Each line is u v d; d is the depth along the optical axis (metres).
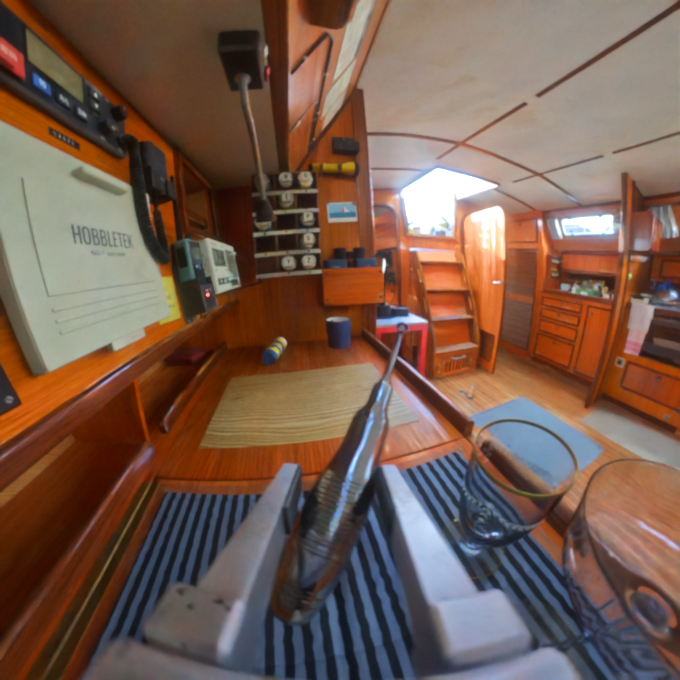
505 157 1.139
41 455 0.077
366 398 0.463
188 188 0.512
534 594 0.094
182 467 0.268
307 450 0.326
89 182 0.123
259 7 0.113
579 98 0.464
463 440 0.313
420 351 1.503
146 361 0.230
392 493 0.076
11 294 0.070
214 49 0.151
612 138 0.592
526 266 2.251
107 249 0.157
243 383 0.541
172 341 0.304
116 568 0.113
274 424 0.387
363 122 0.663
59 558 0.089
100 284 0.147
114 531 0.147
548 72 0.406
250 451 0.319
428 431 0.348
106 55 0.109
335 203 0.747
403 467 0.281
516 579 0.110
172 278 0.344
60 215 0.099
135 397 0.278
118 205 0.170
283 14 0.124
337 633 0.097
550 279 2.082
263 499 0.069
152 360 0.244
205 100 0.236
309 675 0.070
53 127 0.092
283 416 0.411
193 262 0.360
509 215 2.337
